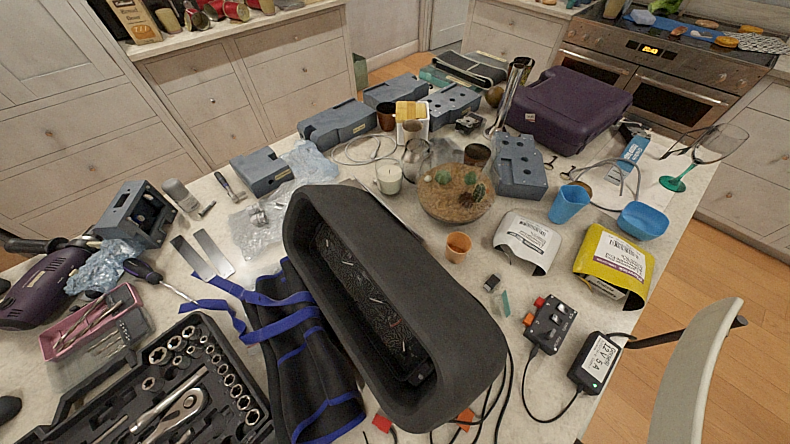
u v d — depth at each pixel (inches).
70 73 51.22
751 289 62.88
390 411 16.32
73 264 24.16
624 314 23.63
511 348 22.00
